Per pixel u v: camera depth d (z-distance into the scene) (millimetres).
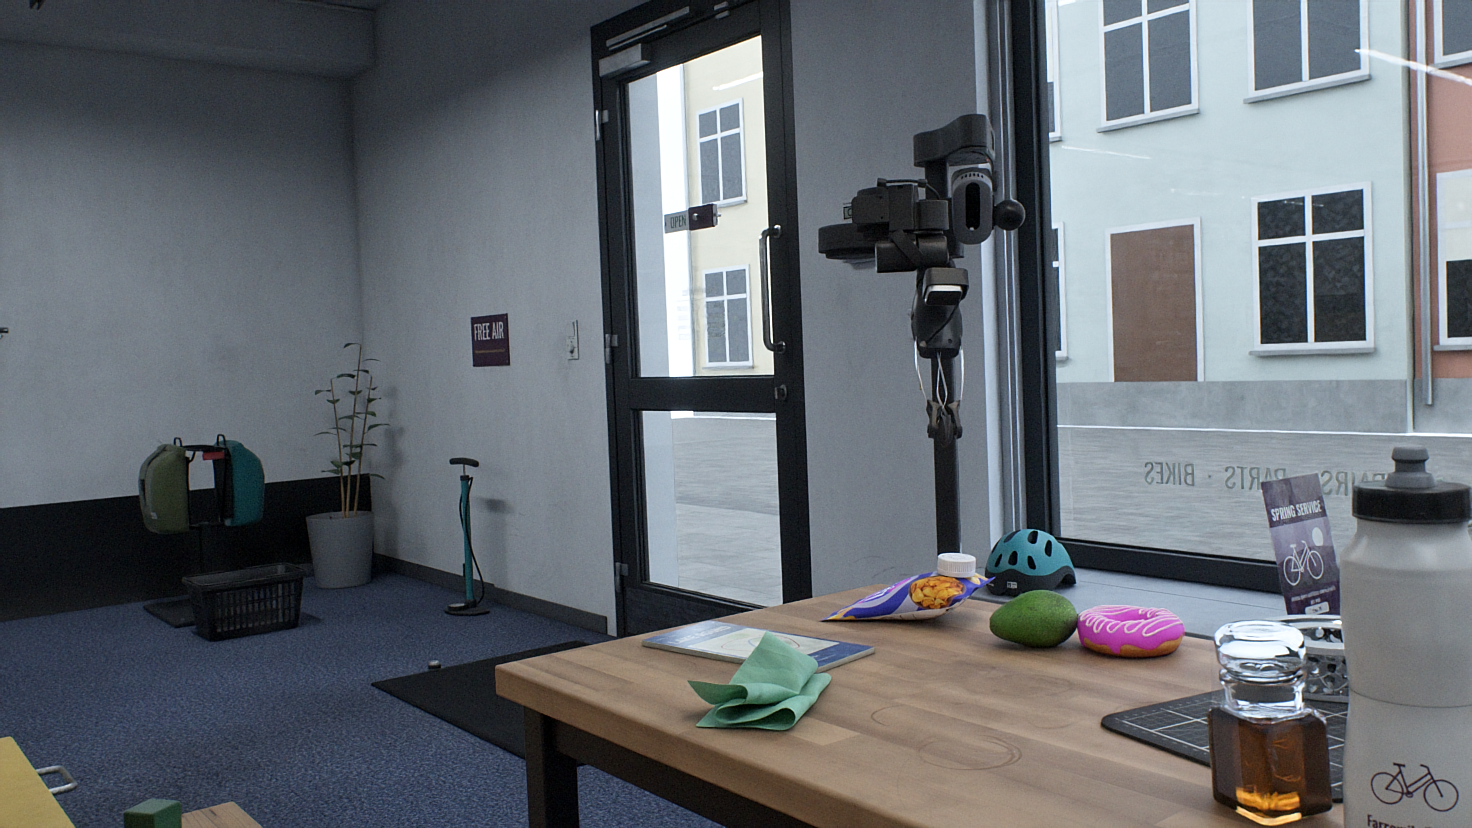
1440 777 643
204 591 4705
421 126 5651
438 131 5513
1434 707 645
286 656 4455
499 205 5098
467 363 5413
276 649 4574
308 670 4232
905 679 1128
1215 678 1091
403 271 5899
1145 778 849
